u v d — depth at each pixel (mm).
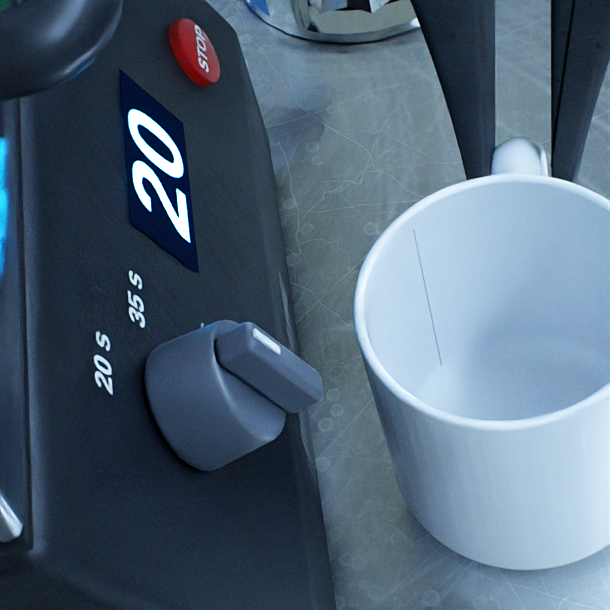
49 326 370
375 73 616
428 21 470
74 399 366
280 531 425
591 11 456
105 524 357
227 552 397
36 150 398
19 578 338
